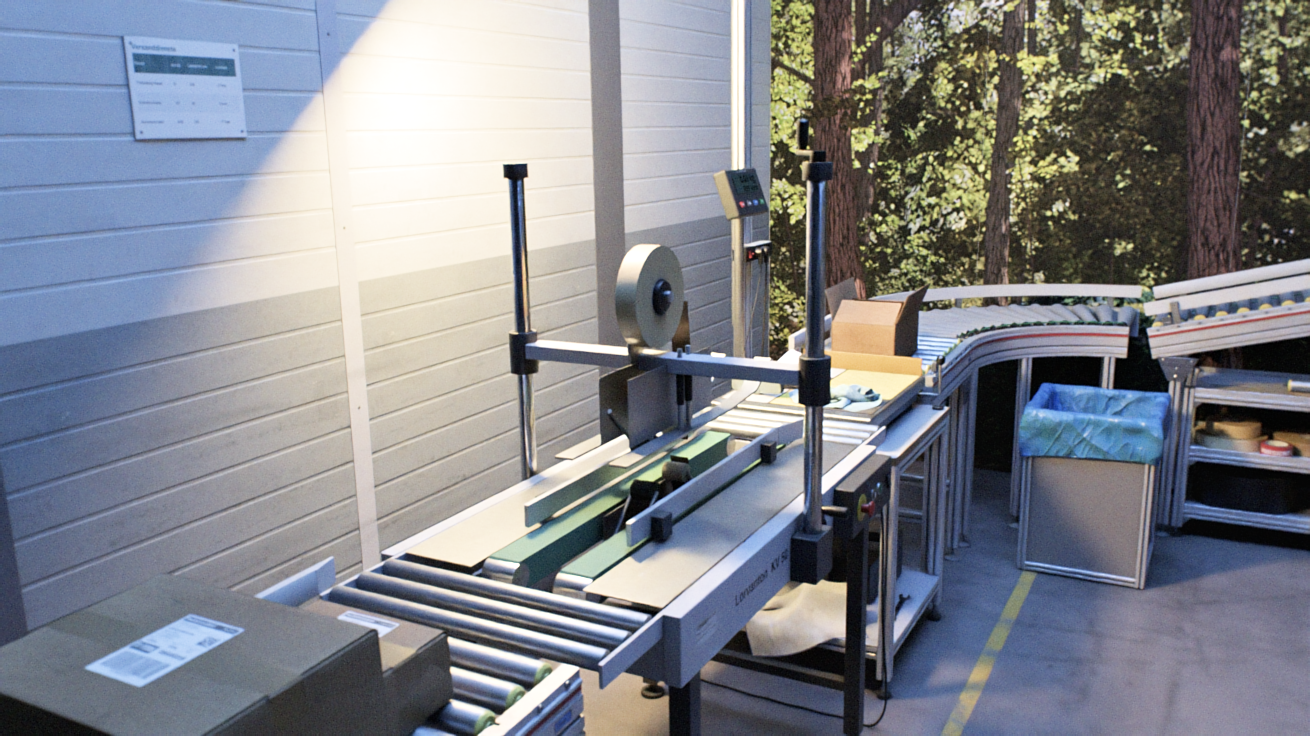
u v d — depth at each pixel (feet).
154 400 8.013
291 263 9.056
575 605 6.182
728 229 16.730
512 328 11.929
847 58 16.971
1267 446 13.724
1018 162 16.085
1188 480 15.325
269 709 3.969
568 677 5.481
